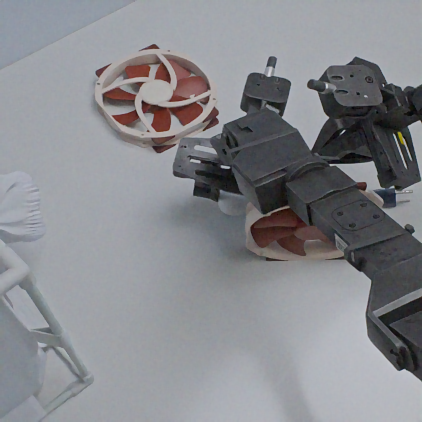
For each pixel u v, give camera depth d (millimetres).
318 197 585
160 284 865
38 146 962
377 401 796
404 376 809
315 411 791
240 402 796
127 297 857
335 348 825
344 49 1039
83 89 1007
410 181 733
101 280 868
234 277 868
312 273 870
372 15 1071
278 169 616
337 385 805
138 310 849
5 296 703
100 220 907
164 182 933
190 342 830
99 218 908
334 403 795
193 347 827
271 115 684
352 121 765
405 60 1029
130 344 829
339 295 856
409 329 458
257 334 834
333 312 846
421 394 799
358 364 816
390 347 463
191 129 961
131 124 978
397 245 529
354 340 830
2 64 1020
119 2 1069
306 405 794
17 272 522
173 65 1012
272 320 842
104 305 852
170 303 853
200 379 809
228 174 796
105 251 886
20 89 1008
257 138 659
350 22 1064
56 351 825
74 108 992
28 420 775
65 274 872
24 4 961
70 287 863
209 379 809
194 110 972
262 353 823
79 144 963
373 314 476
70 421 787
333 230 559
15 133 972
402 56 1033
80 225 904
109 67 994
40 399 799
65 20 1030
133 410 793
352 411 791
